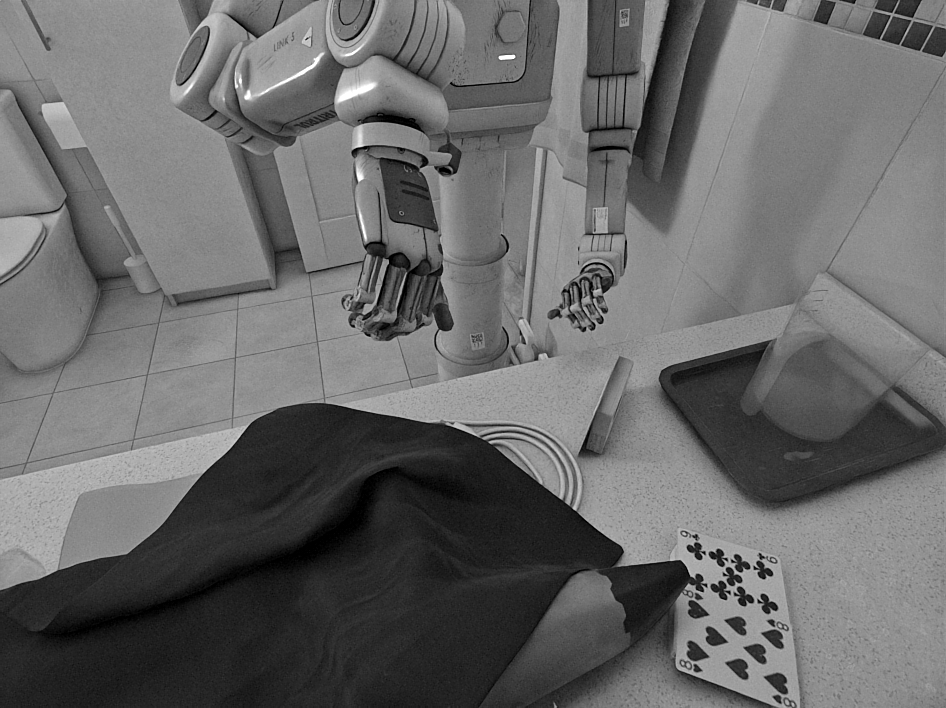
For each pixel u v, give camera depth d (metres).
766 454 0.536
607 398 0.510
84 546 0.453
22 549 0.461
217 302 2.162
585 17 0.949
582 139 1.039
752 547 0.465
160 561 0.423
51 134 1.868
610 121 0.653
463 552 0.433
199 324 2.059
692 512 0.490
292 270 2.334
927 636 0.412
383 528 0.436
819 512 0.490
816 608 0.427
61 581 0.418
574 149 1.060
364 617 0.362
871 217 0.610
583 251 0.680
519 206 2.026
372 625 0.349
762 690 0.370
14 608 0.402
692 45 0.829
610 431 0.559
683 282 0.975
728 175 0.812
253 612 0.414
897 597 0.433
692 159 0.883
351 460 0.517
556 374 0.622
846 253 0.649
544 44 0.557
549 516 0.478
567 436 0.554
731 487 0.510
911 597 0.433
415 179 0.281
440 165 0.346
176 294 2.130
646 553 0.460
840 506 0.495
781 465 0.526
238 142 0.427
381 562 0.422
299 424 0.561
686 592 0.413
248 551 0.425
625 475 0.519
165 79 1.598
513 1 0.519
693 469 0.525
